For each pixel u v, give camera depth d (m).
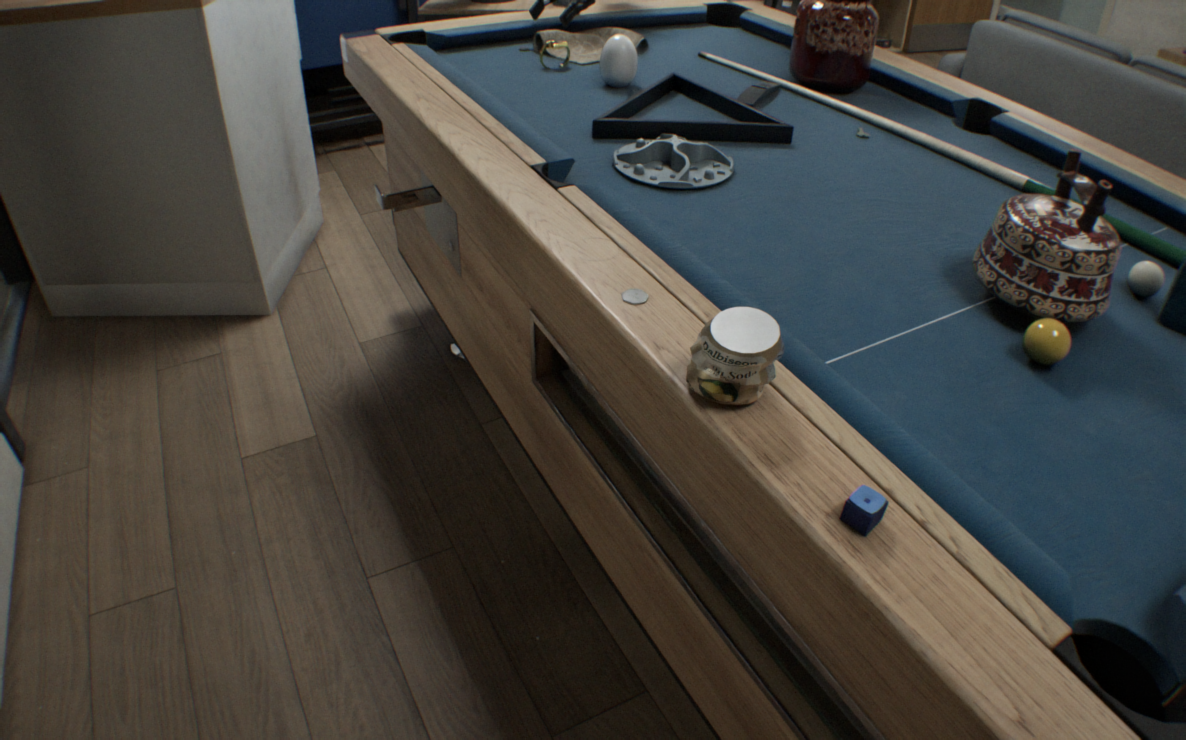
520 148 1.039
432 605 1.371
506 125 1.115
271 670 1.232
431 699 1.216
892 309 0.821
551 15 1.729
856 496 0.510
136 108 1.704
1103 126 2.116
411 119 1.180
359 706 1.194
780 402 0.622
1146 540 0.555
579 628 1.348
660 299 0.740
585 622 1.359
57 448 1.625
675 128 1.185
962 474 0.617
